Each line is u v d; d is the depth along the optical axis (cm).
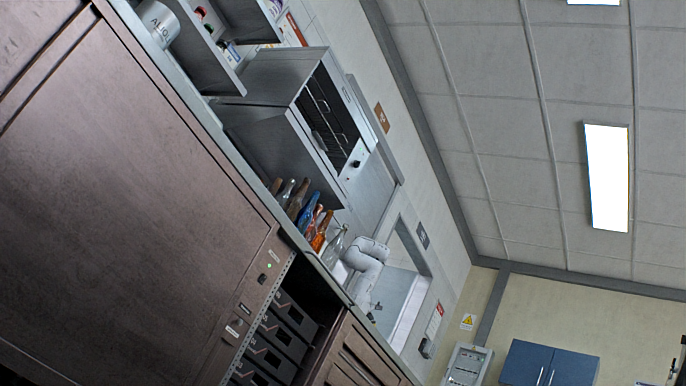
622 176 358.5
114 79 120.5
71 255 115.9
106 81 118.8
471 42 332.1
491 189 446.0
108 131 121.0
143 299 134.0
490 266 527.5
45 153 108.3
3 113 100.7
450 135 414.3
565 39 297.0
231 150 153.6
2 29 98.9
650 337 424.0
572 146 363.3
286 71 235.9
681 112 294.1
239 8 234.7
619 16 267.3
